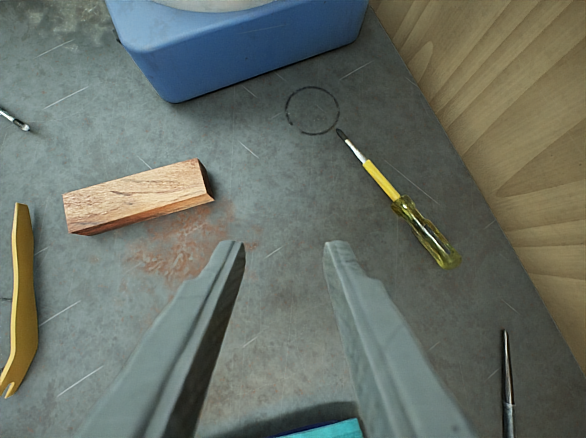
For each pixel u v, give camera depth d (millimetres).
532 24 192
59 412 214
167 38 202
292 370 232
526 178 245
